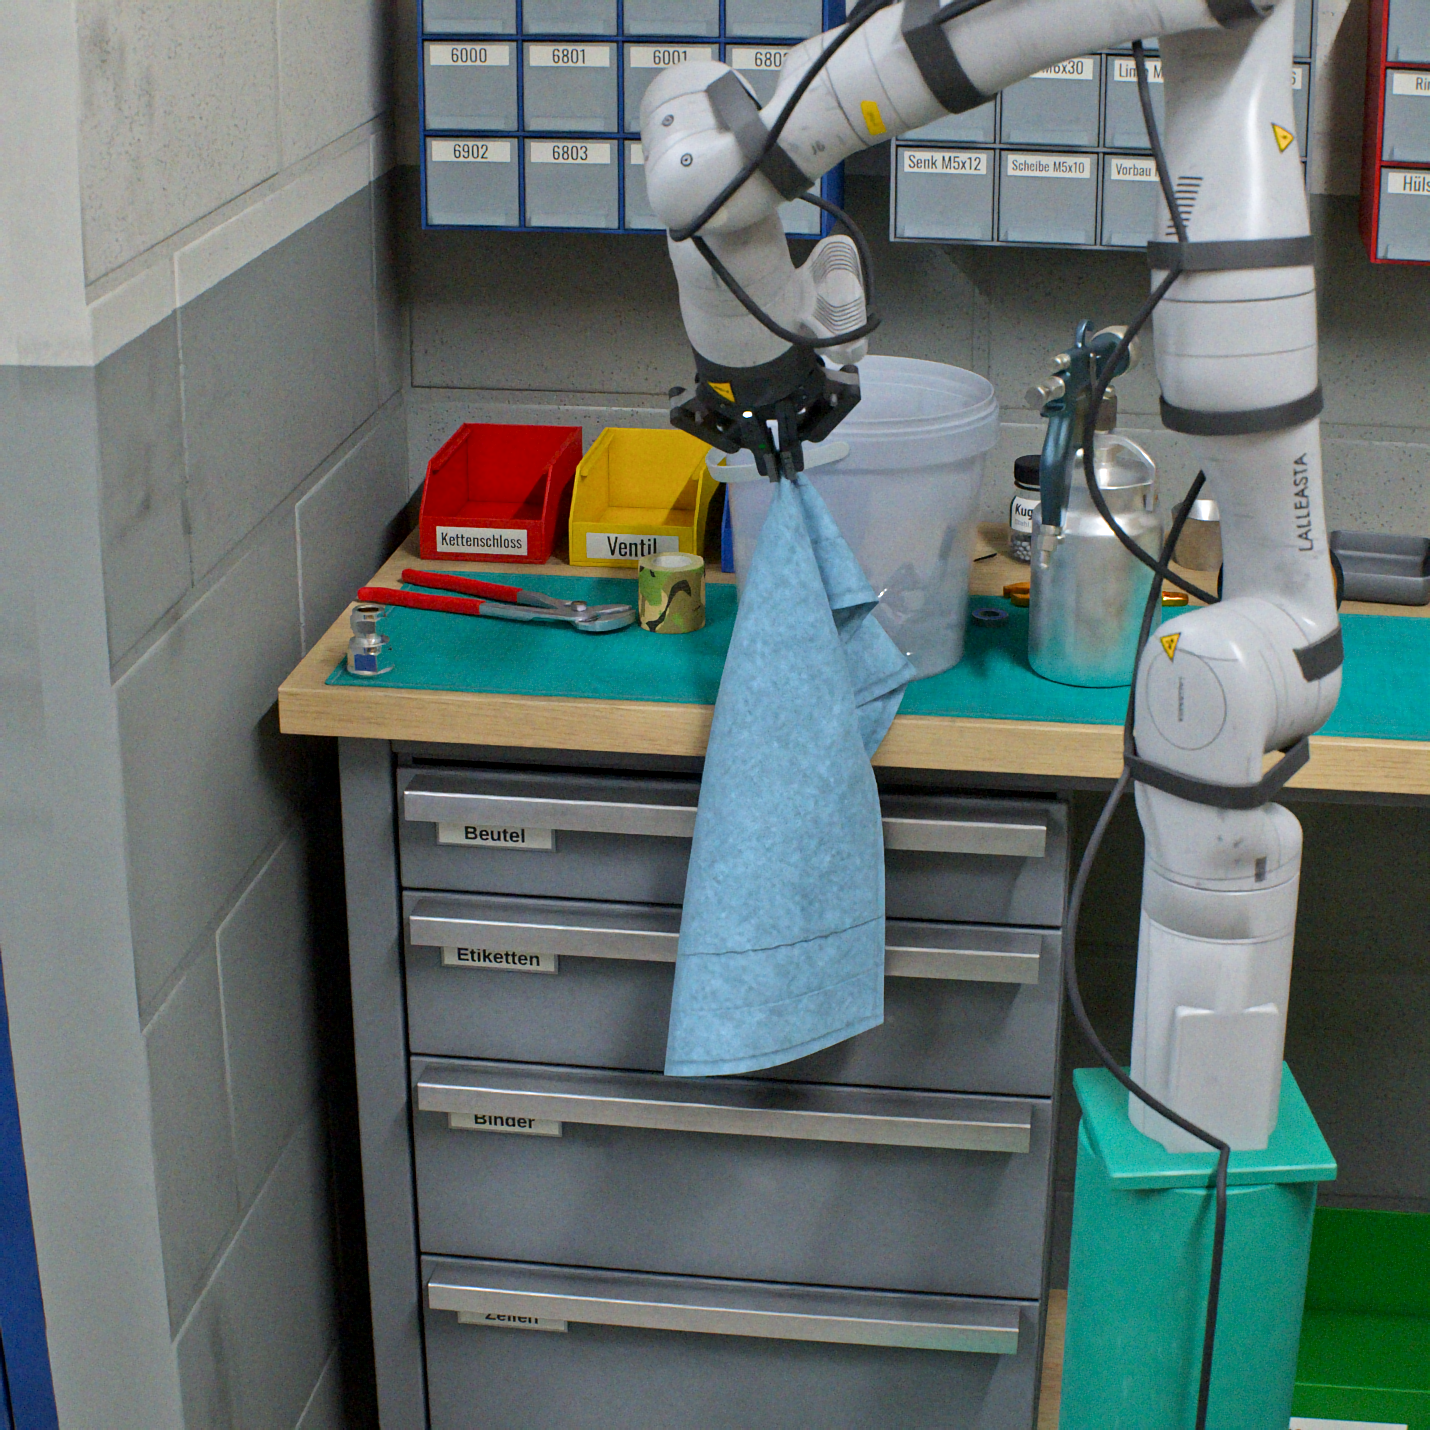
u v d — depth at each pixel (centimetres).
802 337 168.9
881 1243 219.8
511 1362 228.8
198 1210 202.5
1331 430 238.8
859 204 238.0
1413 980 254.9
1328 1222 254.5
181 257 188.4
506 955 215.5
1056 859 206.5
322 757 230.1
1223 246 152.7
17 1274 209.3
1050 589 204.2
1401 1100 259.2
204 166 191.6
